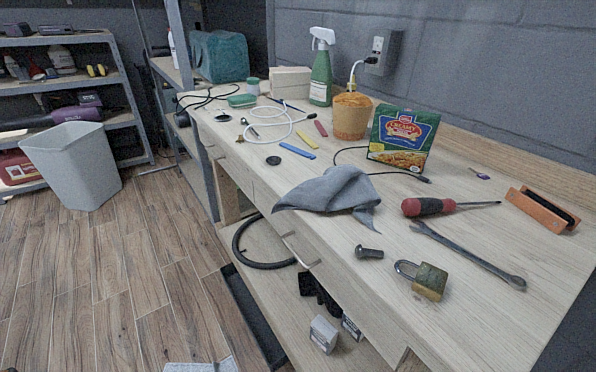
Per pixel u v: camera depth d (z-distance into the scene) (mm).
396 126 574
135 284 1356
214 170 1219
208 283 1370
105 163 1822
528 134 565
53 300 1277
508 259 405
